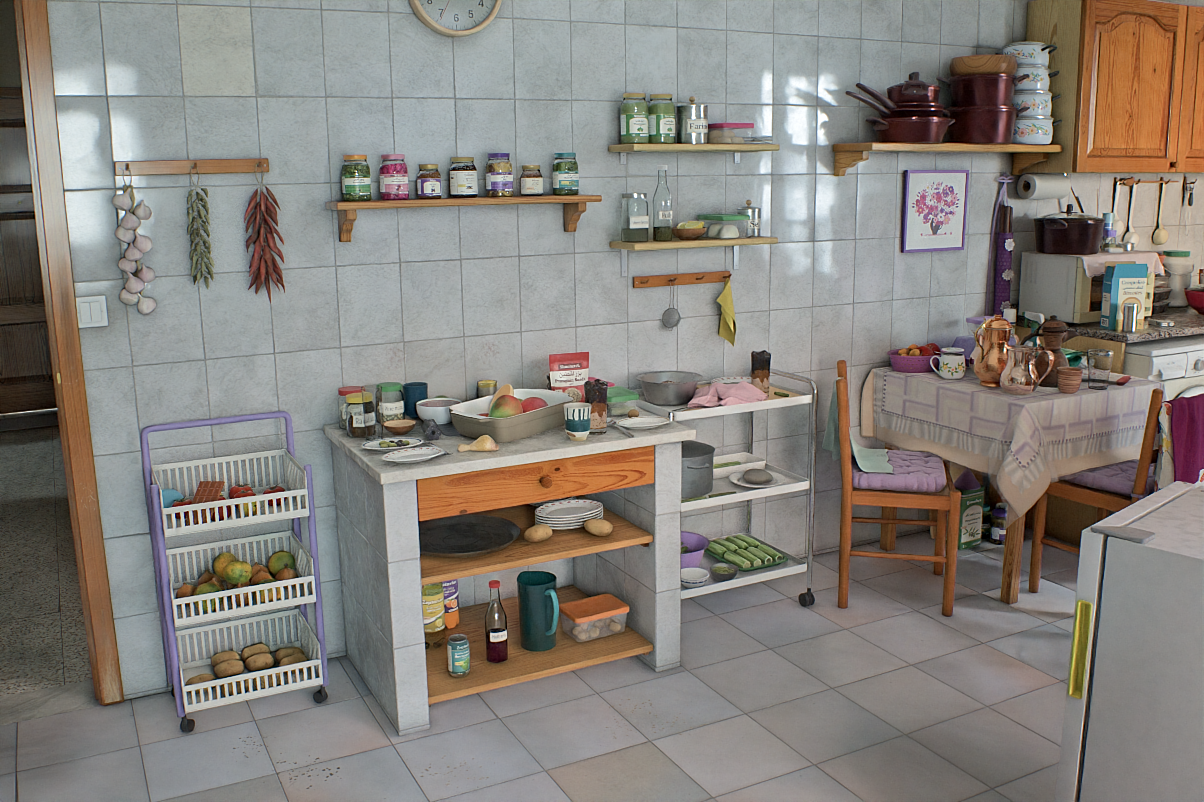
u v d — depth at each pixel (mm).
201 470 3148
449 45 3289
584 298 3662
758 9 3767
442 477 2906
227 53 3002
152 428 3030
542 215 3536
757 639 3581
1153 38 4311
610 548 3211
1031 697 3142
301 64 3100
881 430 4255
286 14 3054
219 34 2982
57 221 2869
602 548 3198
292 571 3174
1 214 6950
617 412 3378
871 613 3772
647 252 3741
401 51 3226
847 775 2758
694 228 3632
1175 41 4380
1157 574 1924
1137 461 3864
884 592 3958
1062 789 2129
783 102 3886
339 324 3295
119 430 3055
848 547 3771
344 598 3421
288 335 3228
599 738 2967
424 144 3311
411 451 2942
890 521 4110
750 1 3746
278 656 3236
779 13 3810
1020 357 3703
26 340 7152
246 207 3104
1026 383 3698
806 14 3862
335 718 3090
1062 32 4210
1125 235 4857
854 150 3913
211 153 3032
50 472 5731
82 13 2814
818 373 4188
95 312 2955
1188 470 3550
